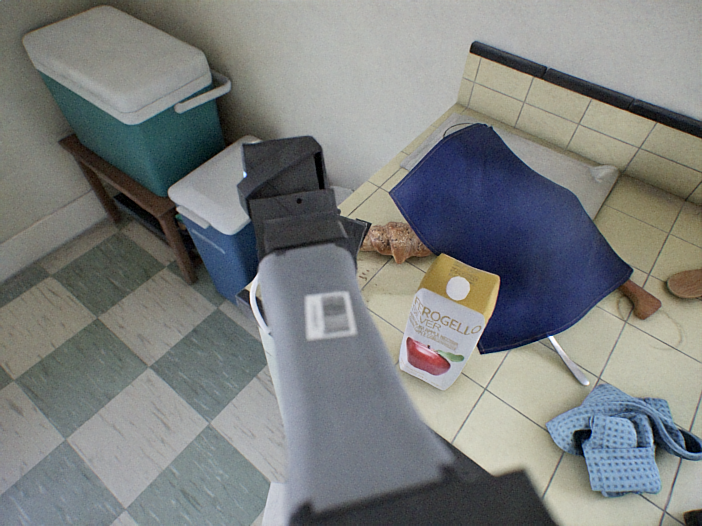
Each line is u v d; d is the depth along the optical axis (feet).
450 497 0.426
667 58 2.320
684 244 2.429
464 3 2.783
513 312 2.088
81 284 5.773
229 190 4.307
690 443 1.731
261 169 1.165
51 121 5.272
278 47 4.058
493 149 2.089
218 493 4.350
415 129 3.637
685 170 2.543
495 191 2.076
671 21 2.221
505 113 3.007
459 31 2.910
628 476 1.601
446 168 2.125
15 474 4.424
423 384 1.917
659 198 2.639
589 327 2.106
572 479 1.706
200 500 4.311
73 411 4.799
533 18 2.592
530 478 0.438
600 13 2.379
